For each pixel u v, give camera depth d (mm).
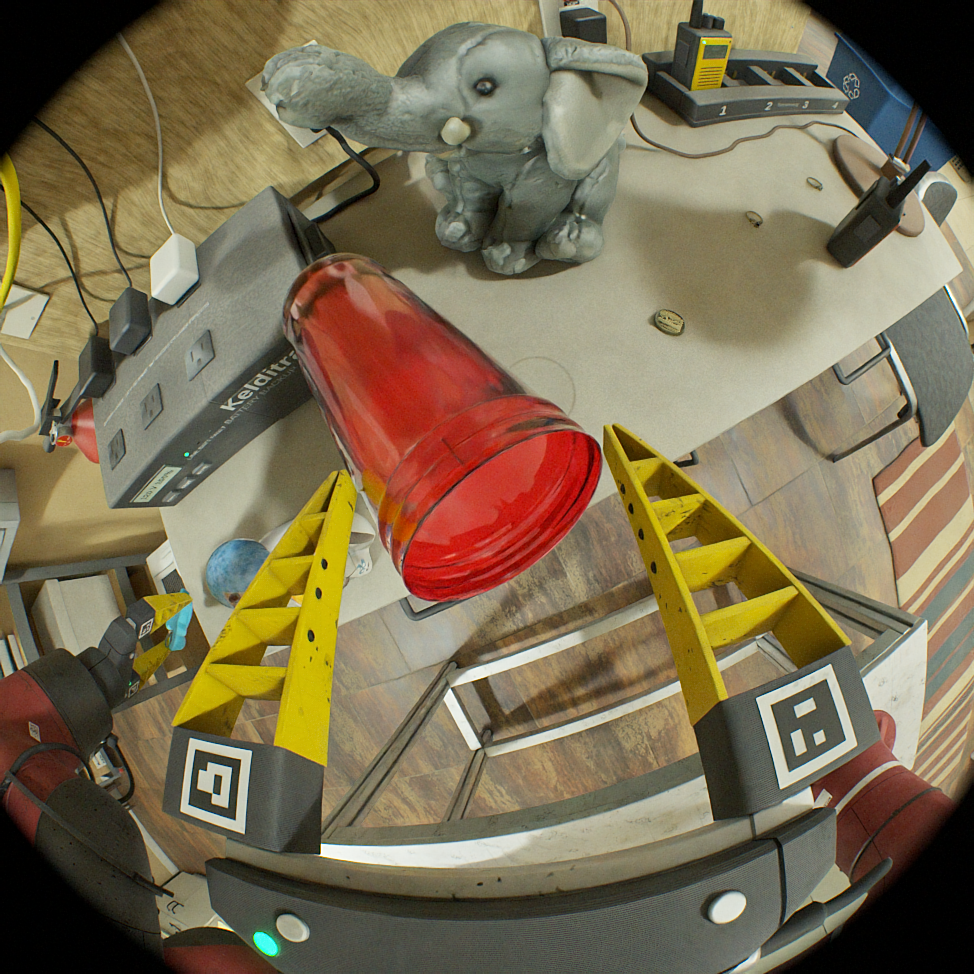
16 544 520
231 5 94
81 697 164
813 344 285
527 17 213
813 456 1053
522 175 235
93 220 205
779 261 289
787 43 201
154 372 291
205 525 401
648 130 312
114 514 779
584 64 141
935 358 553
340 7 149
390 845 407
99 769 1513
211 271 280
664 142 309
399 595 355
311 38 172
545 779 1203
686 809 337
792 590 66
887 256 253
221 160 255
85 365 276
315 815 61
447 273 350
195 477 374
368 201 369
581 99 165
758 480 1096
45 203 138
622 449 109
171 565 958
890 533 957
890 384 968
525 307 337
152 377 291
